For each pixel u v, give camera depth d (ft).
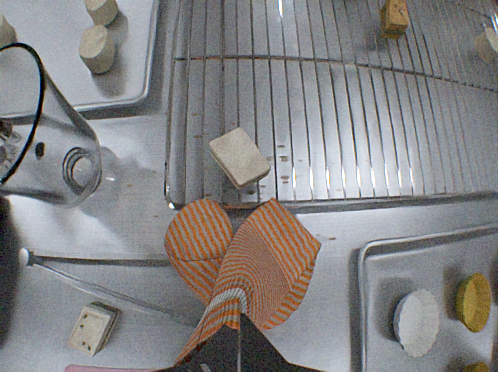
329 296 0.839
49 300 0.749
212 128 0.905
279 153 0.910
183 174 0.811
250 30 0.990
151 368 0.750
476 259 0.905
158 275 0.805
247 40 0.980
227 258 0.570
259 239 0.763
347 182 0.913
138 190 0.846
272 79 0.958
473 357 0.828
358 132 0.952
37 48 0.904
